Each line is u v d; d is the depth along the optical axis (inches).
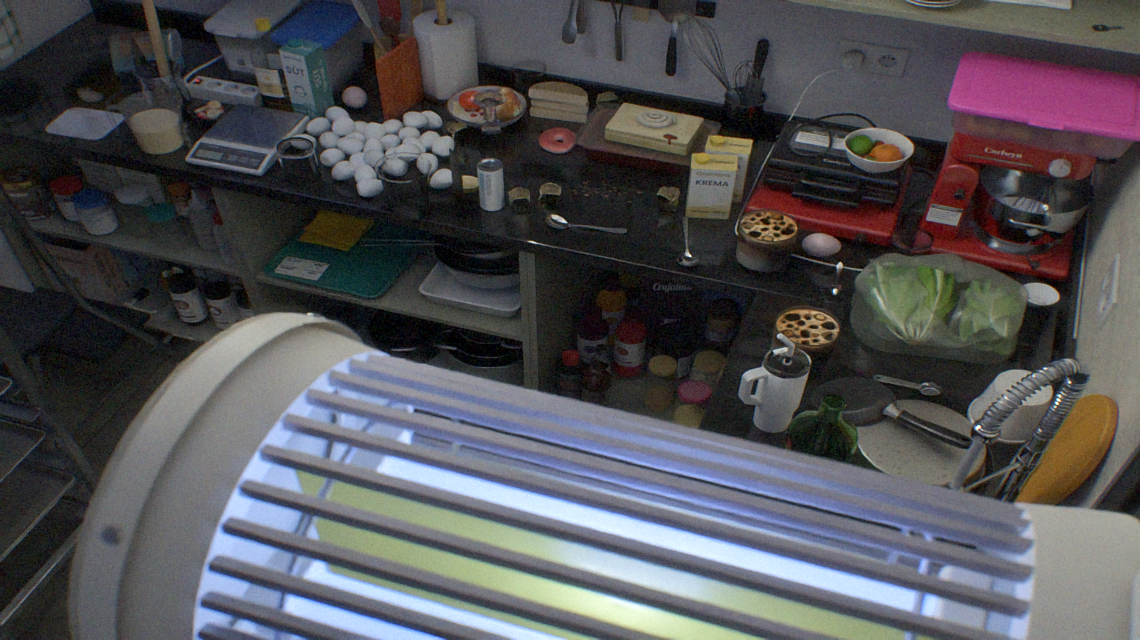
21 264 127.73
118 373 130.19
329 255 117.78
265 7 112.38
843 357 86.45
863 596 18.06
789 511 15.76
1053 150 84.48
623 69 110.64
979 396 83.55
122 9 124.56
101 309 115.50
